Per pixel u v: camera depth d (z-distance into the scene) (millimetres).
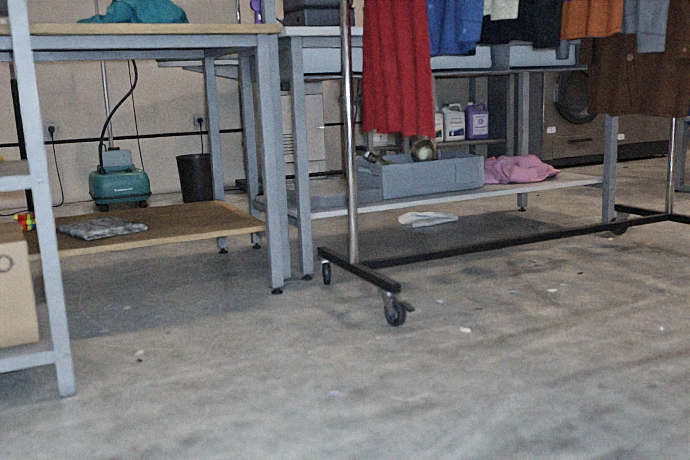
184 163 4251
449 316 2065
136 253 3046
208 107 2844
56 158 4484
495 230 3222
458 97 5738
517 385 1581
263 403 1541
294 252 2948
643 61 2538
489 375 1641
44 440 1414
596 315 2023
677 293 2195
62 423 1485
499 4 2059
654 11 2276
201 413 1505
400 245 2998
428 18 2177
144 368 1765
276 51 2352
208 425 1450
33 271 2801
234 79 4549
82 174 4569
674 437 1328
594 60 2753
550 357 1732
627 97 2614
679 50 2348
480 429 1388
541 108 5130
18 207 4436
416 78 2005
